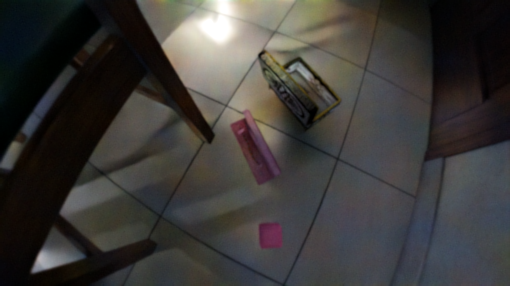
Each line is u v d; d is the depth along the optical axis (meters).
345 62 0.698
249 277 0.460
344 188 0.541
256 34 0.740
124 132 0.596
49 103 0.637
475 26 0.491
